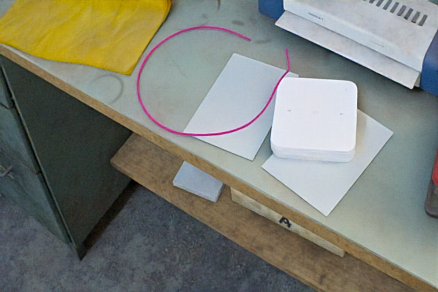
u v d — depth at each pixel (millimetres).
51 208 1501
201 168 870
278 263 1391
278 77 923
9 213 1793
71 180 1513
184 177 1547
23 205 1654
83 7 1079
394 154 818
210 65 956
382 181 794
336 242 772
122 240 1697
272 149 830
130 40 1008
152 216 1735
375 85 895
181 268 1626
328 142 812
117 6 1063
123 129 1633
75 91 975
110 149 1612
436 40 847
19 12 1098
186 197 1527
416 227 747
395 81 896
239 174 827
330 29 925
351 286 1334
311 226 786
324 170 813
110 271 1642
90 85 961
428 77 848
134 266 1644
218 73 944
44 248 1706
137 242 1688
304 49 955
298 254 1398
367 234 750
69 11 1078
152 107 917
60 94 1383
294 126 834
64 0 1099
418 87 884
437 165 726
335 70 922
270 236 1435
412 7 892
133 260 1656
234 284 1581
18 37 1054
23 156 1402
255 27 998
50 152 1415
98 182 1612
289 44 965
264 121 875
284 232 1437
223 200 1510
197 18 1027
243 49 970
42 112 1350
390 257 727
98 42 1016
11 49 1042
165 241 1681
